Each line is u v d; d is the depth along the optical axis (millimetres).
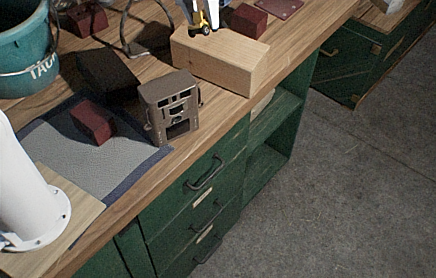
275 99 1479
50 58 914
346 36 1808
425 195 1809
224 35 917
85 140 862
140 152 844
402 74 2224
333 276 1605
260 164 1767
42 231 714
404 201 1792
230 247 1668
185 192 1050
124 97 903
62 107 912
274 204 1779
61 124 886
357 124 2033
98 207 762
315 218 1743
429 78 2205
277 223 1728
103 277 969
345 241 1686
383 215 1754
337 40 1852
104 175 813
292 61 1002
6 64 834
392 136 1990
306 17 1092
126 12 922
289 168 1886
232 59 875
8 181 591
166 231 1095
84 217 751
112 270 986
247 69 861
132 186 799
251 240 1685
